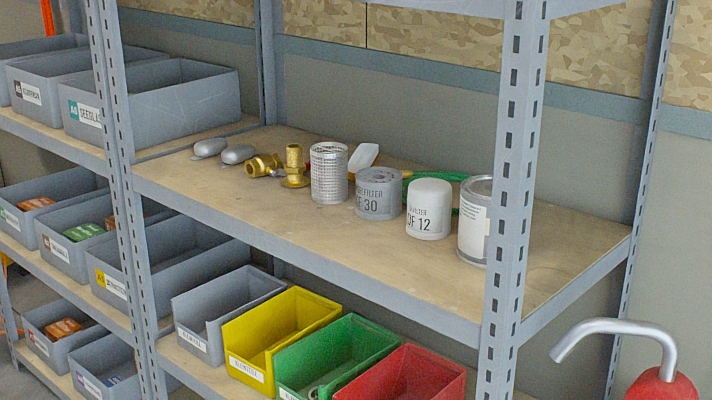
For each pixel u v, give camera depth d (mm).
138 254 1602
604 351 1385
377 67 1558
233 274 1795
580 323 973
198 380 1594
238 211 1330
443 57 1442
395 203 1291
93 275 1887
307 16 1665
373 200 1277
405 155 1589
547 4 805
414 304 1057
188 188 1433
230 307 1815
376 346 1588
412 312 1065
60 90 1700
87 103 1633
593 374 1422
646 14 1148
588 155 1292
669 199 1213
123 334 1794
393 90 1557
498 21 1334
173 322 1806
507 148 866
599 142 1270
